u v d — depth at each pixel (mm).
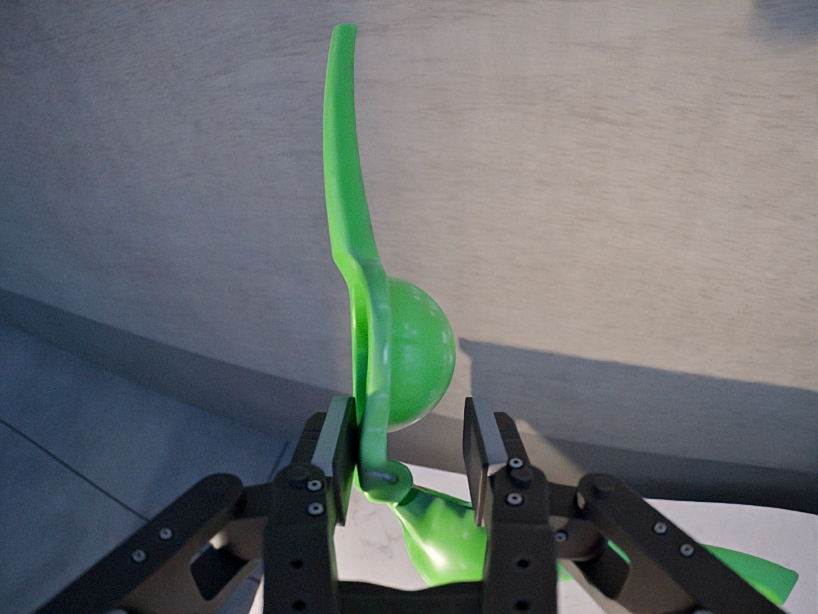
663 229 462
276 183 605
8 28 516
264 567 63
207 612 75
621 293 553
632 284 536
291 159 564
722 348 554
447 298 672
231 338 1015
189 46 465
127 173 687
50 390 1710
